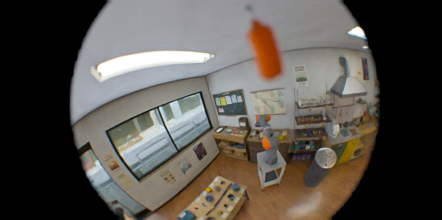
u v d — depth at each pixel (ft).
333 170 1.656
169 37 1.223
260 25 0.877
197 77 7.421
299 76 4.086
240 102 7.018
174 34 1.206
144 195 2.006
